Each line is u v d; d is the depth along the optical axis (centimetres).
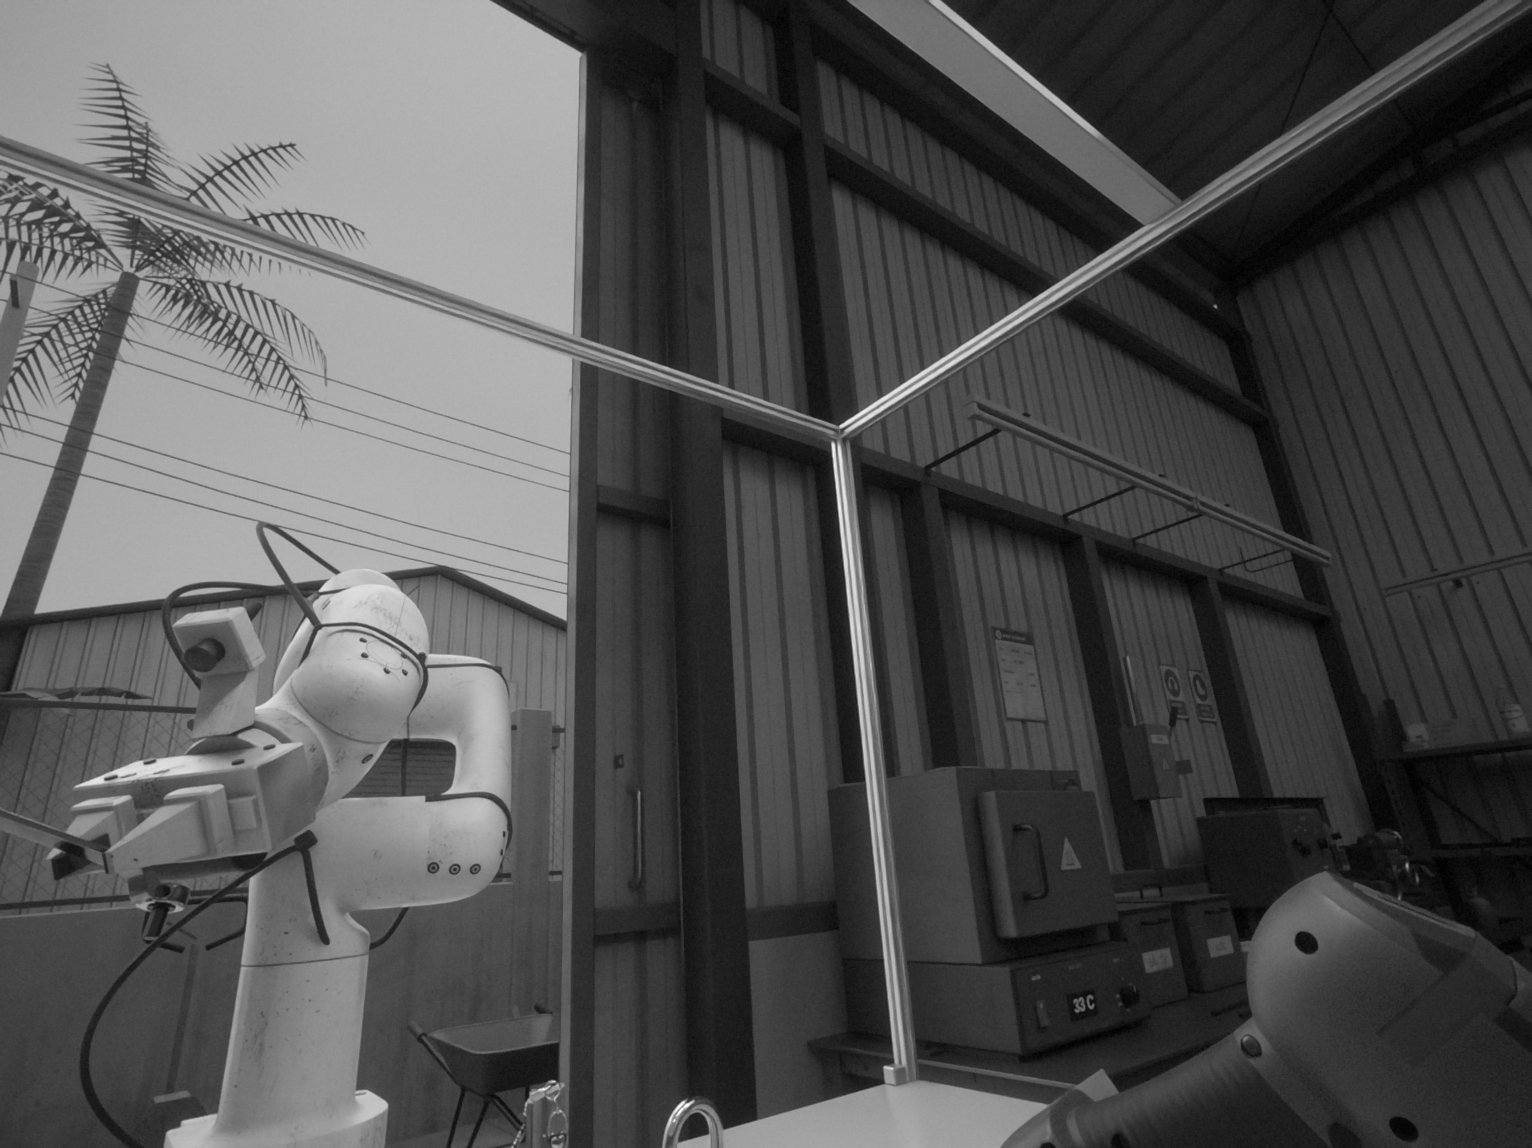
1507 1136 22.8
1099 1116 30.1
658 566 213.8
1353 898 26.6
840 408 248.3
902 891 166.1
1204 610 372.6
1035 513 298.4
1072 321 394.8
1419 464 451.8
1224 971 201.7
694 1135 161.1
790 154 287.1
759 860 193.9
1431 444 448.7
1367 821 424.2
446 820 62.2
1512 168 442.2
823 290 261.9
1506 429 425.6
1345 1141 25.6
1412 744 408.1
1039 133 76.7
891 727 235.3
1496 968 24.3
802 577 230.7
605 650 196.6
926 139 361.6
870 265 302.2
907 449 280.0
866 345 284.5
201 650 46.7
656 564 213.8
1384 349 473.8
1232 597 408.8
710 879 172.3
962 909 154.1
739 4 303.9
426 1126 430.4
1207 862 261.3
